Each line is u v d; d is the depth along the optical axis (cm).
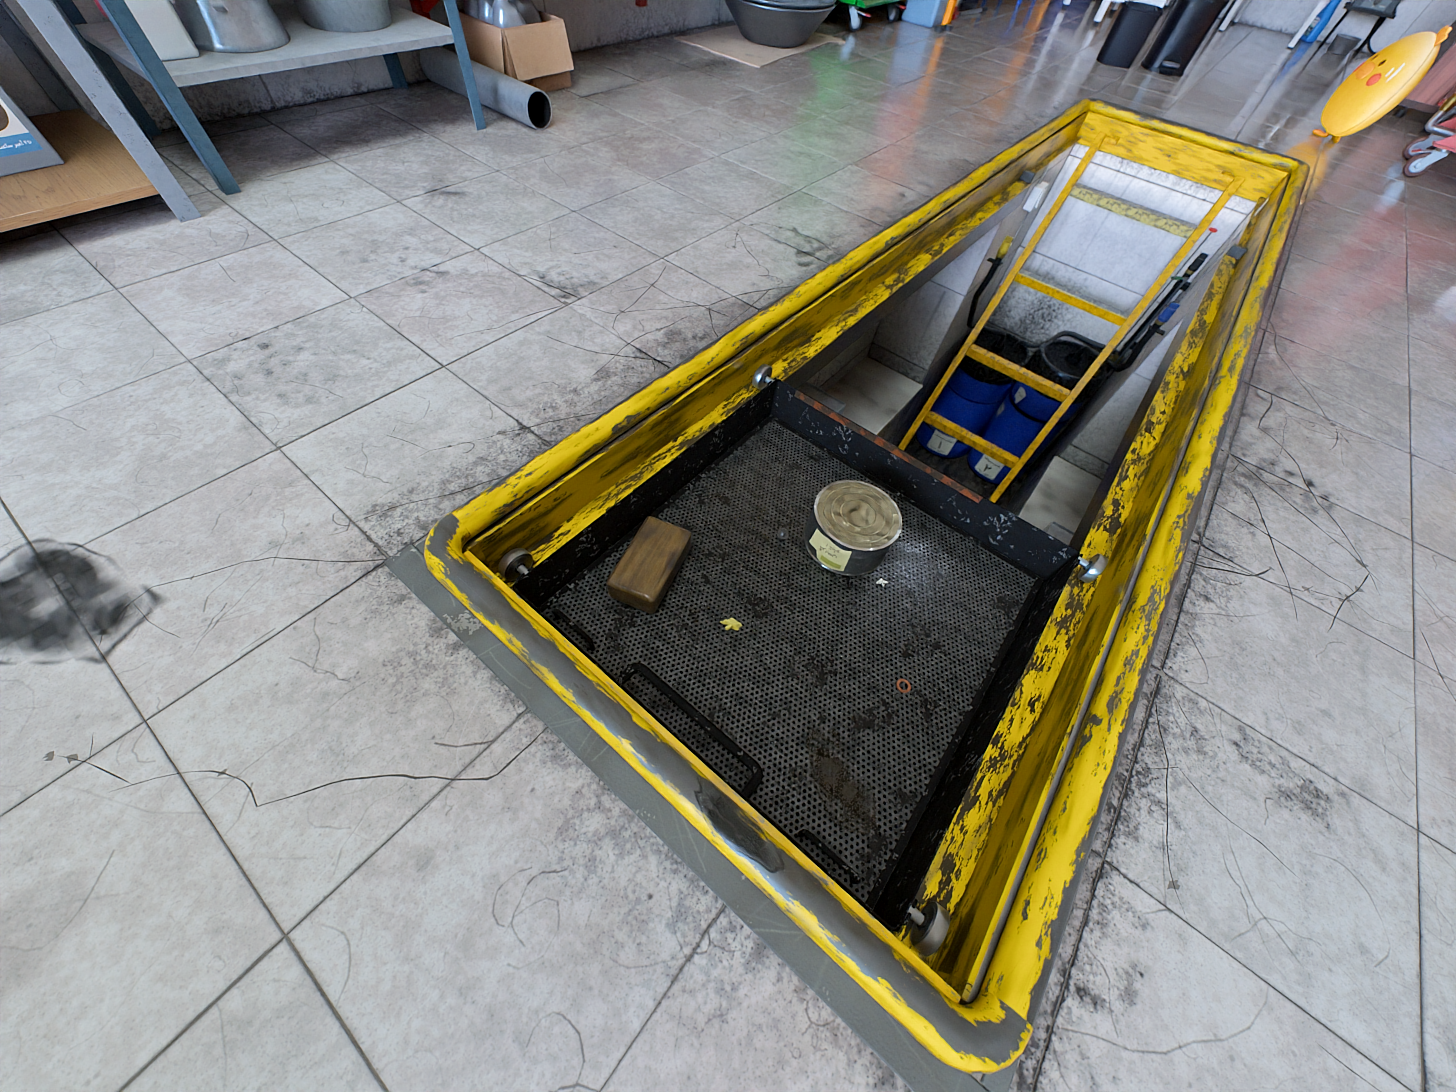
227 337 89.3
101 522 67.2
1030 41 271.1
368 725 56.2
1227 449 95.3
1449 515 90.3
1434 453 100.1
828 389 247.7
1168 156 200.8
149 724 54.4
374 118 145.7
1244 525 84.7
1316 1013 49.1
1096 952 50.3
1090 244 232.3
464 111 154.0
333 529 69.6
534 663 58.1
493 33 151.6
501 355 92.7
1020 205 202.2
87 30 110.2
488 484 76.2
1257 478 91.5
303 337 90.9
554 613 77.6
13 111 95.9
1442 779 63.2
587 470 79.7
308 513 70.7
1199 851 56.2
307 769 53.3
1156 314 222.9
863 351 256.6
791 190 142.4
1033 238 223.4
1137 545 80.6
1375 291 138.1
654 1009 45.3
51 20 83.9
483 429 82.3
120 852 48.2
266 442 77.0
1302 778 61.8
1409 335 126.0
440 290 102.3
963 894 58.5
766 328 100.5
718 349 92.9
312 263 103.7
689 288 110.4
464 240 113.5
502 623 59.9
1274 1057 47.0
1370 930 53.4
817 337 117.1
